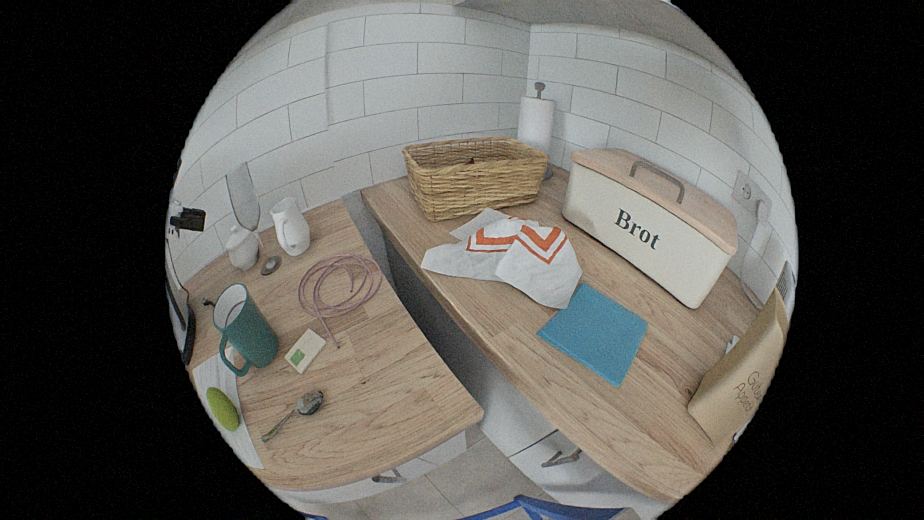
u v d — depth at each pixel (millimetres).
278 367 228
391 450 184
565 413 225
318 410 201
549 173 727
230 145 293
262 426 150
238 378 187
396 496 612
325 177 536
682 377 237
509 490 684
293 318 295
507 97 751
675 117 427
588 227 482
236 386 174
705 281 290
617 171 387
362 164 593
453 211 498
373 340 289
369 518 458
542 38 604
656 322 319
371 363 263
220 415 83
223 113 218
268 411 173
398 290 872
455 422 218
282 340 262
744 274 380
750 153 259
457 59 567
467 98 670
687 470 110
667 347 281
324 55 344
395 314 324
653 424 194
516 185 525
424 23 437
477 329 314
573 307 339
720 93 256
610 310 331
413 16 405
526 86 766
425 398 237
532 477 597
